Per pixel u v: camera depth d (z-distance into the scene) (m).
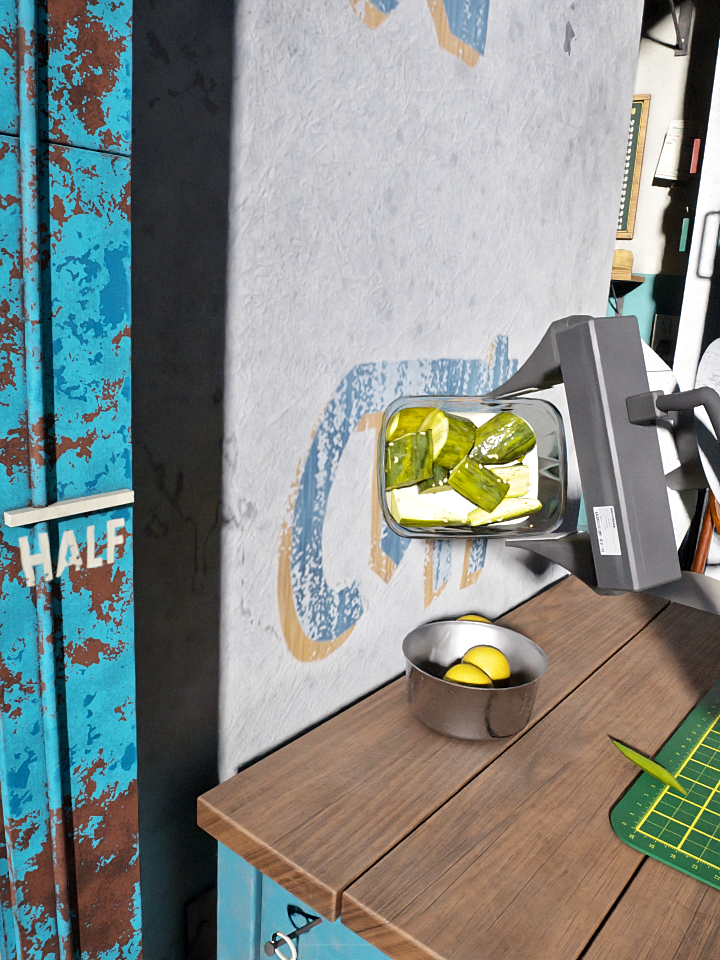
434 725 0.546
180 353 0.435
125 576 0.357
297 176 0.477
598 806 0.482
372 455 0.599
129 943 0.406
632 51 0.824
